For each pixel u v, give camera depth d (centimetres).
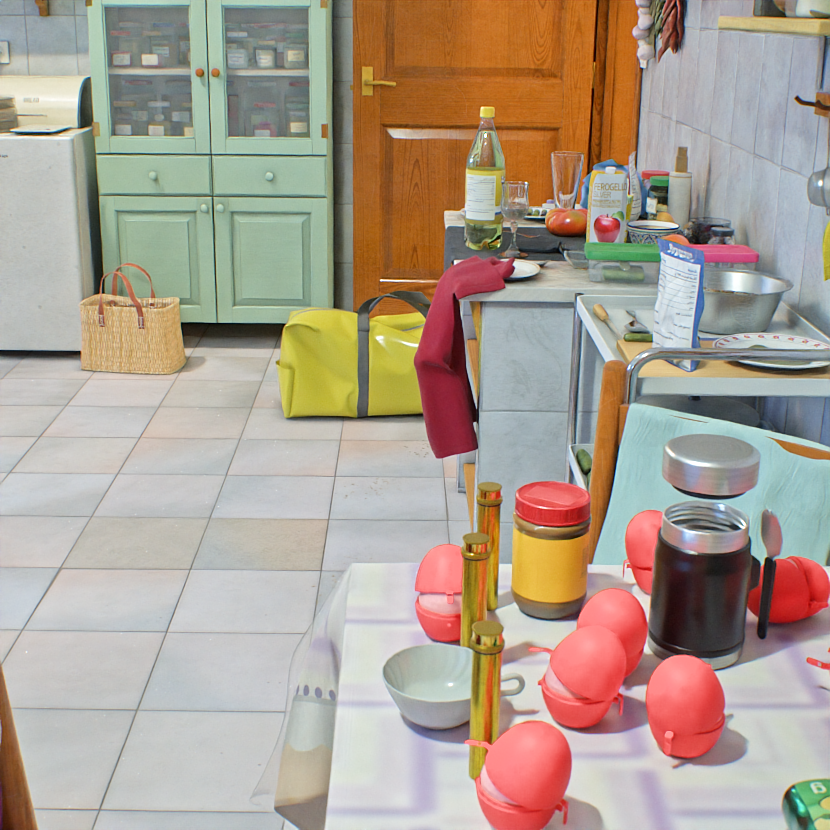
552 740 84.2
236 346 495.8
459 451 255.5
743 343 203.6
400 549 312.8
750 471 104.0
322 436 393.7
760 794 91.7
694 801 90.9
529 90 486.0
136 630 270.4
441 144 494.5
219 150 464.8
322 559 306.8
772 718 101.7
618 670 97.4
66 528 322.3
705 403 227.5
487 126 491.3
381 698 104.1
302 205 471.5
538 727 84.9
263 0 447.7
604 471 178.0
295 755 131.2
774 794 91.7
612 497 177.6
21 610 278.3
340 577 297.0
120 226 474.7
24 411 414.0
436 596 111.3
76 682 249.1
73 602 282.6
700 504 112.2
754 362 190.0
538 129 491.4
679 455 104.9
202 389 440.0
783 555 163.3
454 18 479.0
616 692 98.5
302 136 464.5
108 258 477.6
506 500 261.0
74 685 248.0
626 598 104.3
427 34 481.3
